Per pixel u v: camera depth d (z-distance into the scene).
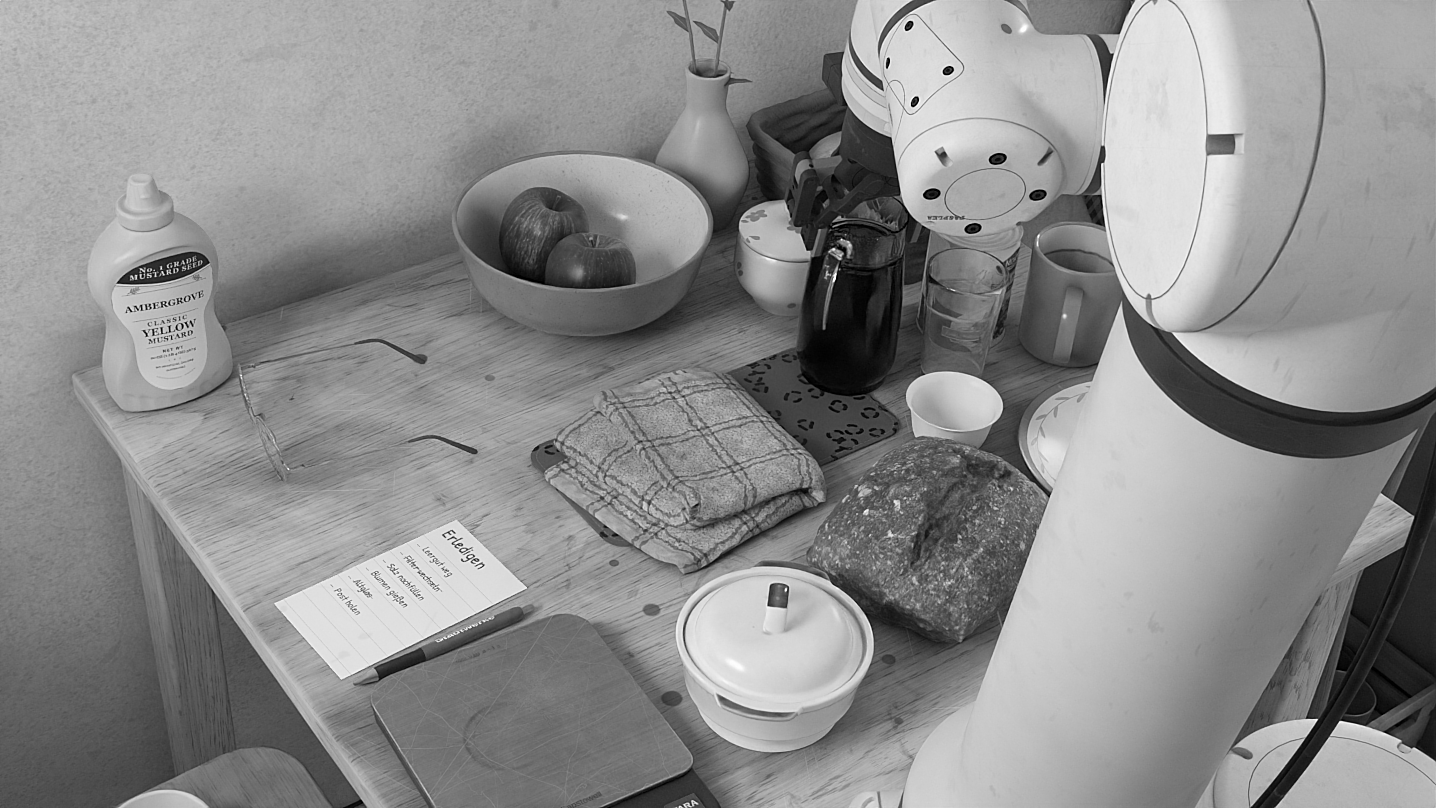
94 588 1.669
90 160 1.441
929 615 1.297
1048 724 0.847
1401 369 0.631
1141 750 0.828
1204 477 0.688
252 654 1.829
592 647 1.272
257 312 1.612
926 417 1.507
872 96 1.297
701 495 1.365
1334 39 0.573
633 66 1.712
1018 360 1.597
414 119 1.600
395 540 1.376
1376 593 2.279
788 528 1.412
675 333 1.598
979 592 1.295
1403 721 2.296
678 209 1.636
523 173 1.644
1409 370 0.633
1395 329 0.613
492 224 1.634
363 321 1.585
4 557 1.594
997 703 0.887
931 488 1.323
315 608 1.316
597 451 1.435
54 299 1.488
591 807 1.165
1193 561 0.722
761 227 1.590
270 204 1.560
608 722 1.221
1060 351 1.537
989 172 1.140
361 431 1.471
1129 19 0.642
